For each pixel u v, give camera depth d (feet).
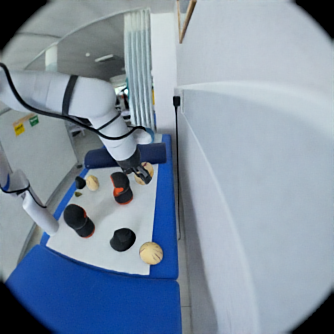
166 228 1.516
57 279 0.603
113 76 22.823
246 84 0.212
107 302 0.588
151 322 0.462
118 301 0.631
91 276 0.839
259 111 0.186
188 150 2.329
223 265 0.636
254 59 0.288
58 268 0.753
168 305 0.649
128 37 3.437
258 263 0.164
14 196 0.653
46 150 3.846
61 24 1.430
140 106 5.633
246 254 0.216
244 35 0.268
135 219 1.616
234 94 0.273
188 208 2.612
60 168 4.824
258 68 0.288
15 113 1.795
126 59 4.157
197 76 1.146
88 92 0.488
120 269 1.026
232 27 0.307
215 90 0.396
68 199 1.861
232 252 0.552
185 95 1.146
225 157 0.373
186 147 2.605
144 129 1.142
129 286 0.827
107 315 0.446
